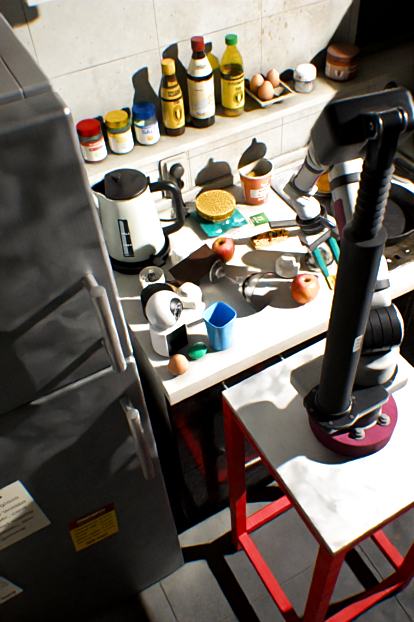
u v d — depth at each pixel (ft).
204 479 5.423
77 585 5.009
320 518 3.478
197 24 4.885
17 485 3.625
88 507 4.233
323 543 3.438
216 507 5.986
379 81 5.728
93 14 4.433
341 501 3.540
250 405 4.005
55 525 4.171
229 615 5.767
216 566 6.075
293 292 4.494
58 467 3.717
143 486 4.435
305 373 3.430
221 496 5.868
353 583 5.904
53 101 2.229
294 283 4.479
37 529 4.083
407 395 4.004
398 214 5.186
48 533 4.197
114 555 4.978
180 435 4.679
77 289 2.808
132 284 4.822
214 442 5.044
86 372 3.243
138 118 4.898
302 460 3.723
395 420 3.714
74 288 2.795
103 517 4.438
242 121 5.282
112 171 4.650
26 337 2.854
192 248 5.078
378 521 3.452
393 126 1.935
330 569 3.559
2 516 3.767
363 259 2.316
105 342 2.886
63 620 5.360
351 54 5.484
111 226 4.640
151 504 4.696
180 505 6.515
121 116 4.838
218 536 6.273
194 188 5.465
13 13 4.164
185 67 5.086
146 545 5.167
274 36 5.316
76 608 5.323
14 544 4.069
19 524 3.928
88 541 4.573
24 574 4.423
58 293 2.768
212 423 4.808
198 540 6.256
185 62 5.055
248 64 5.374
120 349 2.954
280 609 5.377
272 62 5.486
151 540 5.150
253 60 5.372
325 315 4.501
